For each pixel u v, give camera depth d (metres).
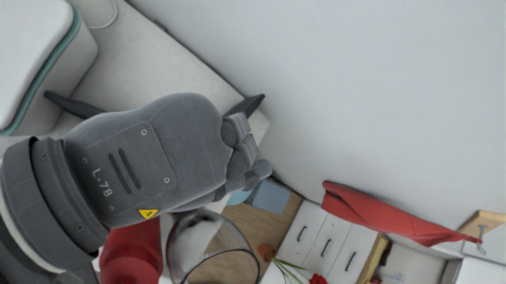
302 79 0.227
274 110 0.355
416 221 0.325
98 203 0.056
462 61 0.078
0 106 0.060
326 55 0.169
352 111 0.227
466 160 0.148
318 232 1.276
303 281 1.108
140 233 0.116
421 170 0.238
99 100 0.189
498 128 0.084
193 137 0.078
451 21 0.063
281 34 0.173
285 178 1.121
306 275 1.123
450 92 0.107
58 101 0.112
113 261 0.082
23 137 0.124
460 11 0.053
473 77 0.079
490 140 0.100
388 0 0.084
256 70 0.260
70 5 0.088
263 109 0.377
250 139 0.126
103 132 0.058
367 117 0.219
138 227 0.122
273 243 1.490
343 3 0.107
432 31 0.080
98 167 0.055
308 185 0.935
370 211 0.422
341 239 1.104
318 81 0.213
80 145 0.054
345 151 0.349
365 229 1.014
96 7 0.159
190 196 0.083
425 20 0.078
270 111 0.369
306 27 0.149
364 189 0.500
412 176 0.272
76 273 0.338
